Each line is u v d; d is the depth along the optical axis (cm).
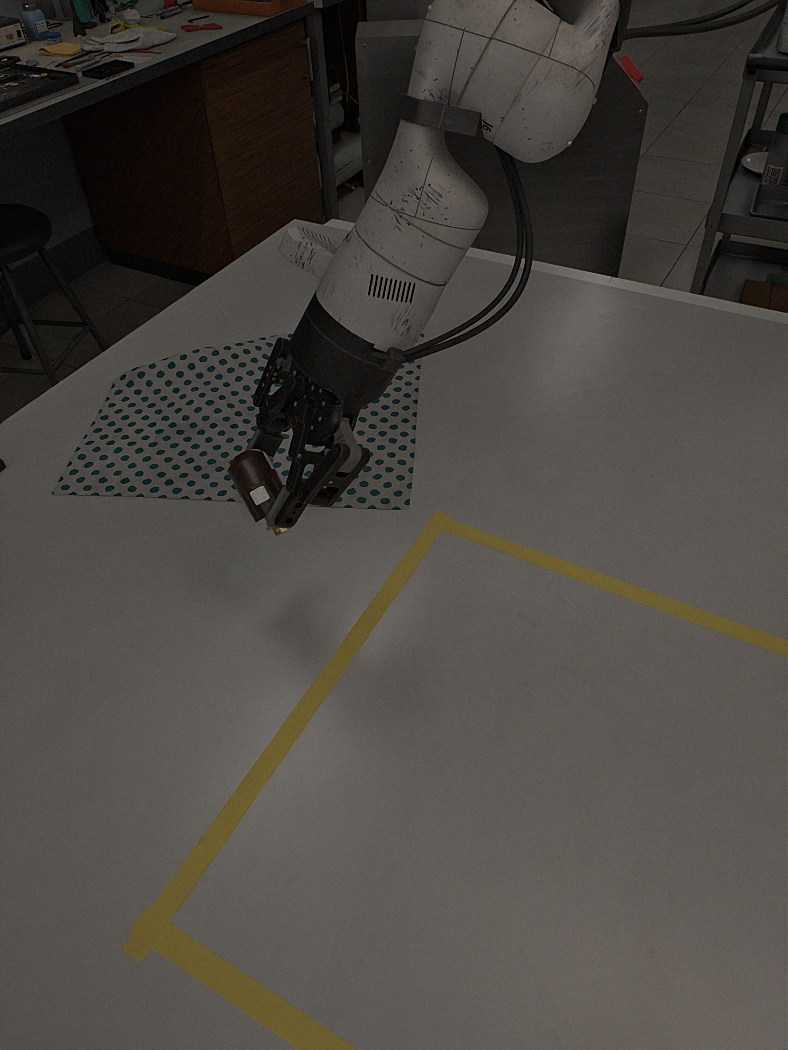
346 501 75.2
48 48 208.7
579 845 51.1
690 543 69.8
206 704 59.7
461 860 50.6
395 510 74.3
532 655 61.8
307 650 63.0
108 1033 44.5
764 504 73.0
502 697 59.2
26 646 64.3
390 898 49.1
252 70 234.5
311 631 64.4
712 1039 43.2
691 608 64.6
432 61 41.8
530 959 46.4
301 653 62.8
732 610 64.3
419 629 64.1
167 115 233.5
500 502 74.5
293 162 265.6
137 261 283.6
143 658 63.0
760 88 408.0
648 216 303.5
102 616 66.3
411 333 50.8
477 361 91.8
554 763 55.2
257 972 46.4
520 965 46.2
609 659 61.3
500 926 47.7
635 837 51.3
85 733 58.3
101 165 260.5
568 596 66.0
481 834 51.8
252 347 92.8
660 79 424.9
